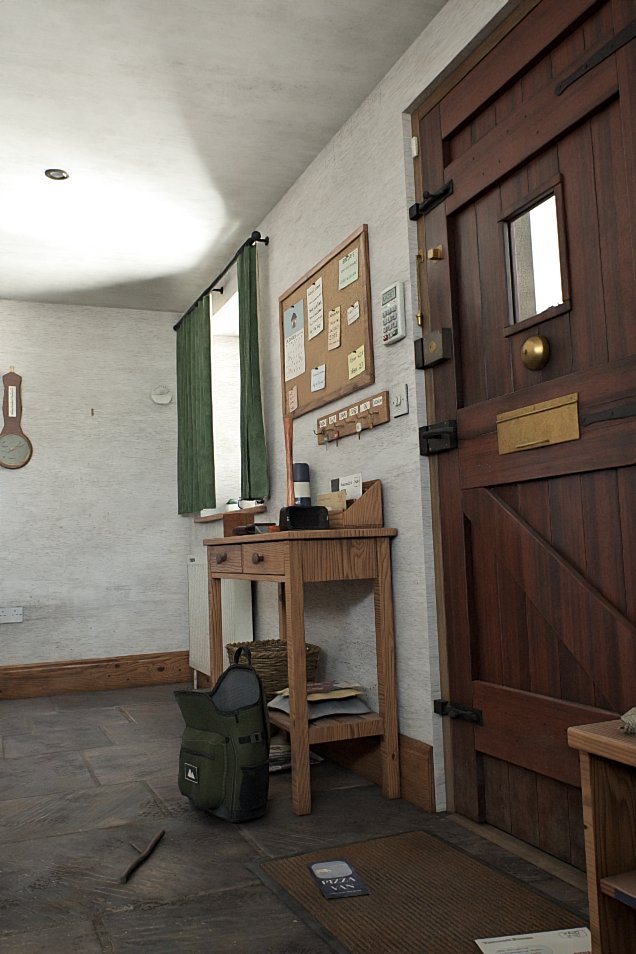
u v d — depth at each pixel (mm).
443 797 2275
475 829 2106
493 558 2106
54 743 3293
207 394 4200
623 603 1682
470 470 2164
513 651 2027
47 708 4069
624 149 1648
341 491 2513
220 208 3489
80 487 4647
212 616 3109
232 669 2480
